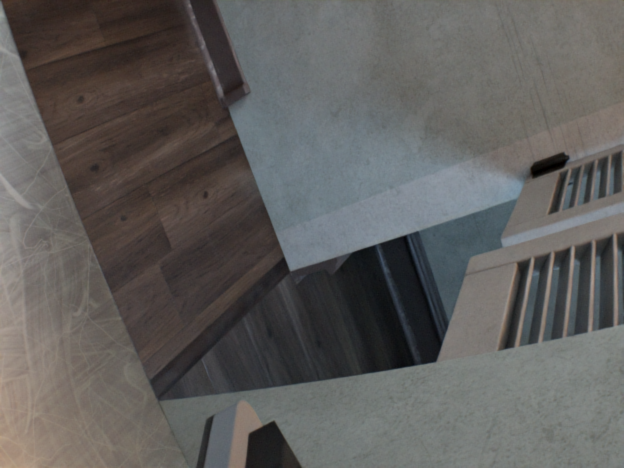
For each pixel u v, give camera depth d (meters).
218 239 1.490
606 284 0.629
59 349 0.223
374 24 1.313
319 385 0.624
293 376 1.614
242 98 1.584
